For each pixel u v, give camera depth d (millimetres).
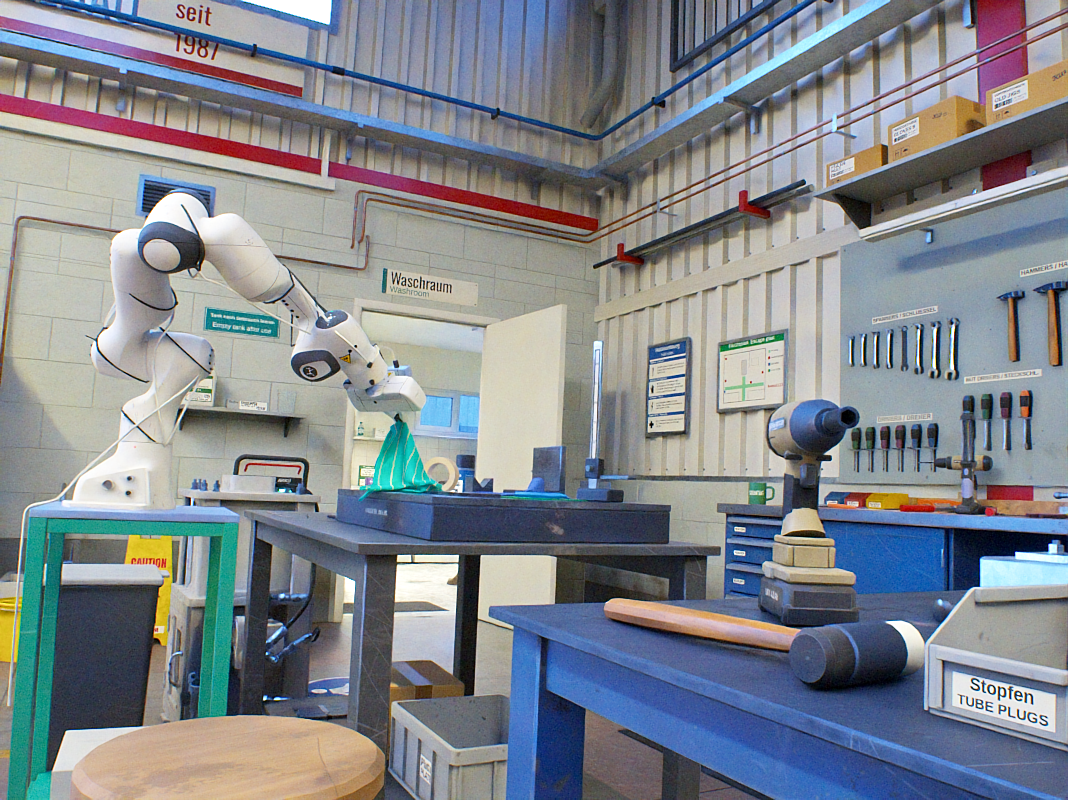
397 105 5749
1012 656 541
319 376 1823
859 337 4057
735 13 5197
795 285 4545
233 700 2851
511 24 6241
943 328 3641
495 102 6132
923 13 3922
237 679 2862
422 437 10252
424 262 5755
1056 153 3261
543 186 6239
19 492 4551
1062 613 570
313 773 863
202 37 5071
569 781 833
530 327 5428
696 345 5234
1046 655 558
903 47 3976
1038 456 3212
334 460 5379
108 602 2297
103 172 4850
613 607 810
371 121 5380
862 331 4044
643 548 1706
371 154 5632
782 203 4693
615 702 717
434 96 5766
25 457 4574
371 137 5563
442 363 10437
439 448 10345
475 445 10572
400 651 4479
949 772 403
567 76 6409
